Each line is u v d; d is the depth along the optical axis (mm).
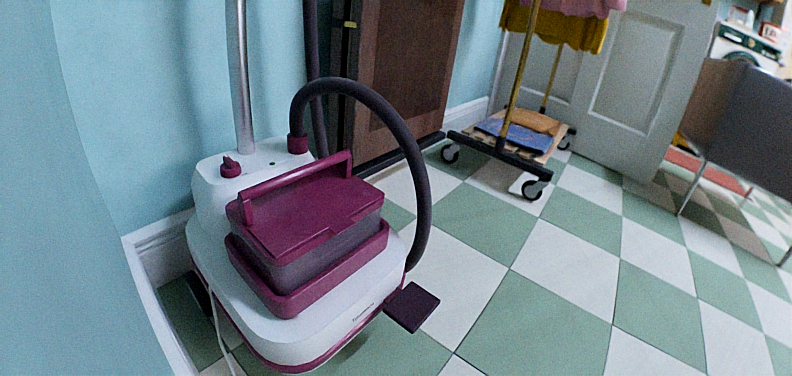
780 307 561
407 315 434
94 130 370
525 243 829
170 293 541
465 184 1083
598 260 784
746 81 696
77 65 314
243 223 356
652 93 1130
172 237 547
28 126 121
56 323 79
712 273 734
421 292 475
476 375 487
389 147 832
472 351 531
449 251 775
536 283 699
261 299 365
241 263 372
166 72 436
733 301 617
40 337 61
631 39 1127
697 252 835
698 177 934
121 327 180
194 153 539
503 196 1041
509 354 527
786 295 604
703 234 941
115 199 434
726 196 1324
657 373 461
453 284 679
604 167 1398
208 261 417
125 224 463
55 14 258
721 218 1075
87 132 361
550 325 588
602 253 812
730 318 562
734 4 1618
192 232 462
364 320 437
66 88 311
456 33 867
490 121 1199
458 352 528
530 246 820
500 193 1057
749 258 804
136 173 455
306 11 479
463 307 623
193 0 419
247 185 440
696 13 868
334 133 725
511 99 950
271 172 471
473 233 849
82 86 331
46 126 166
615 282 707
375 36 614
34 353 53
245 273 372
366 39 598
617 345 535
